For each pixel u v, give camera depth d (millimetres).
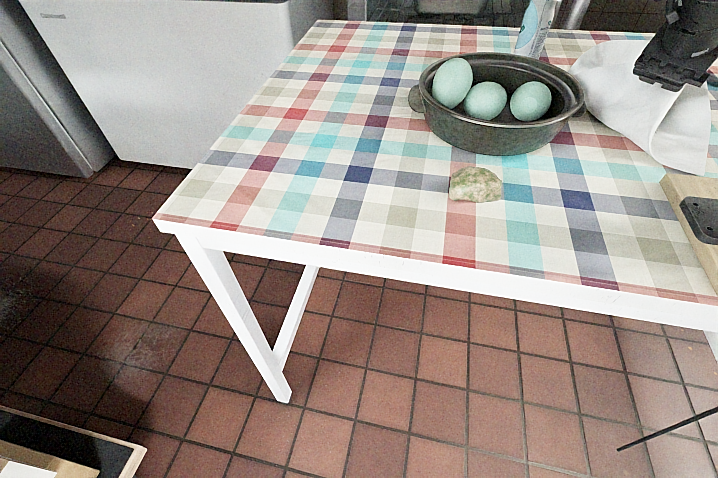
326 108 657
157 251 1520
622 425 1023
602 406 1058
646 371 1121
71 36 1412
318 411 1077
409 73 740
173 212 485
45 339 1264
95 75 1526
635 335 1200
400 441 1015
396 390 1108
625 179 499
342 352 1196
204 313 1312
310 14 1368
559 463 967
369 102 666
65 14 1348
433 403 1080
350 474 967
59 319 1316
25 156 1781
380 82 718
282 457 999
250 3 1169
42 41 1504
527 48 711
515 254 418
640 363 1138
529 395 1085
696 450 977
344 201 488
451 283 453
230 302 641
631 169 513
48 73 1546
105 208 1712
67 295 1386
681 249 415
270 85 725
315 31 918
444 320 1261
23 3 1354
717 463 955
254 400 1104
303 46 855
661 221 445
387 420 1053
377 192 498
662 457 969
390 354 1185
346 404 1086
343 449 1007
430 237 440
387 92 689
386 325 1256
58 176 1892
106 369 1184
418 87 584
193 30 1281
